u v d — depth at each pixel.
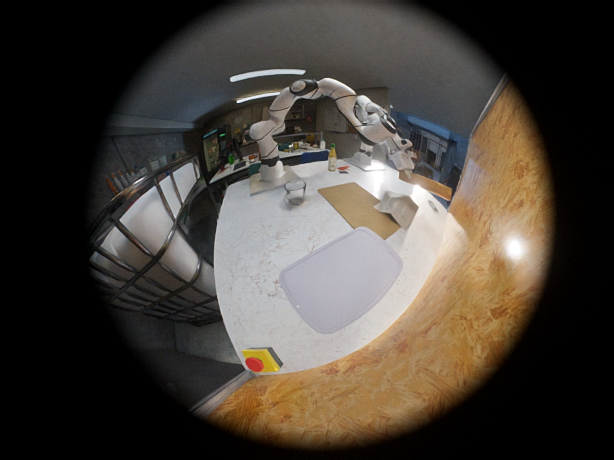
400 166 0.363
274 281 0.277
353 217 0.472
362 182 0.719
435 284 0.146
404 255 0.333
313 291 0.263
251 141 2.559
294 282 0.280
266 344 0.117
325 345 0.138
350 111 0.349
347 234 0.406
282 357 0.091
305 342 0.144
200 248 0.320
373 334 0.147
